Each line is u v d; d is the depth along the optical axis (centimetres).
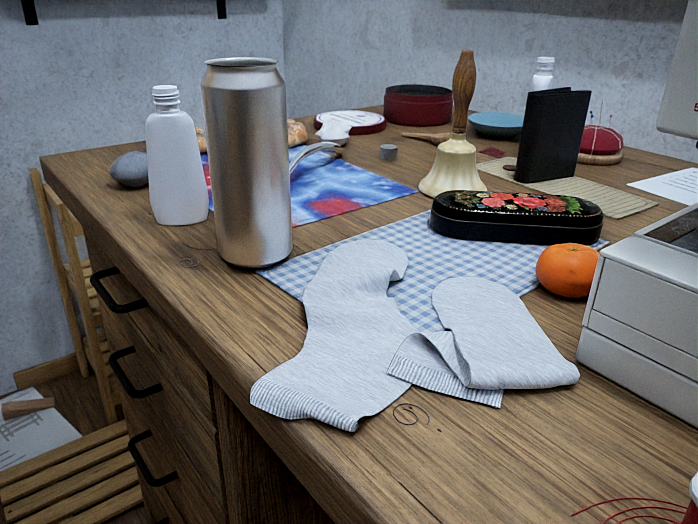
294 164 65.0
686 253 33.7
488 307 42.6
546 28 92.3
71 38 123.3
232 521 58.8
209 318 41.4
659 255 33.1
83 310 117.6
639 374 33.7
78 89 127.9
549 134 67.2
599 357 35.7
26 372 143.7
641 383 33.8
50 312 143.0
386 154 76.6
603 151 76.3
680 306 30.7
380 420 32.2
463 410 33.1
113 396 129.8
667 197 66.2
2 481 116.1
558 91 66.1
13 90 120.2
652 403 33.7
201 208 56.5
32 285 137.8
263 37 151.1
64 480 116.6
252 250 46.4
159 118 51.5
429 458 29.7
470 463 29.5
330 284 43.5
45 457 122.0
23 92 121.5
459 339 37.1
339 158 78.3
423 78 117.1
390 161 77.1
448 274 48.0
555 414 32.9
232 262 47.3
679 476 28.9
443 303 43.2
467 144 63.8
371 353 36.9
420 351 37.3
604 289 34.1
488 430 31.6
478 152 82.2
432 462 29.5
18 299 136.9
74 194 64.4
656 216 60.9
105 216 58.4
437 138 83.5
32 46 119.4
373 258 49.5
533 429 31.8
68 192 66.2
